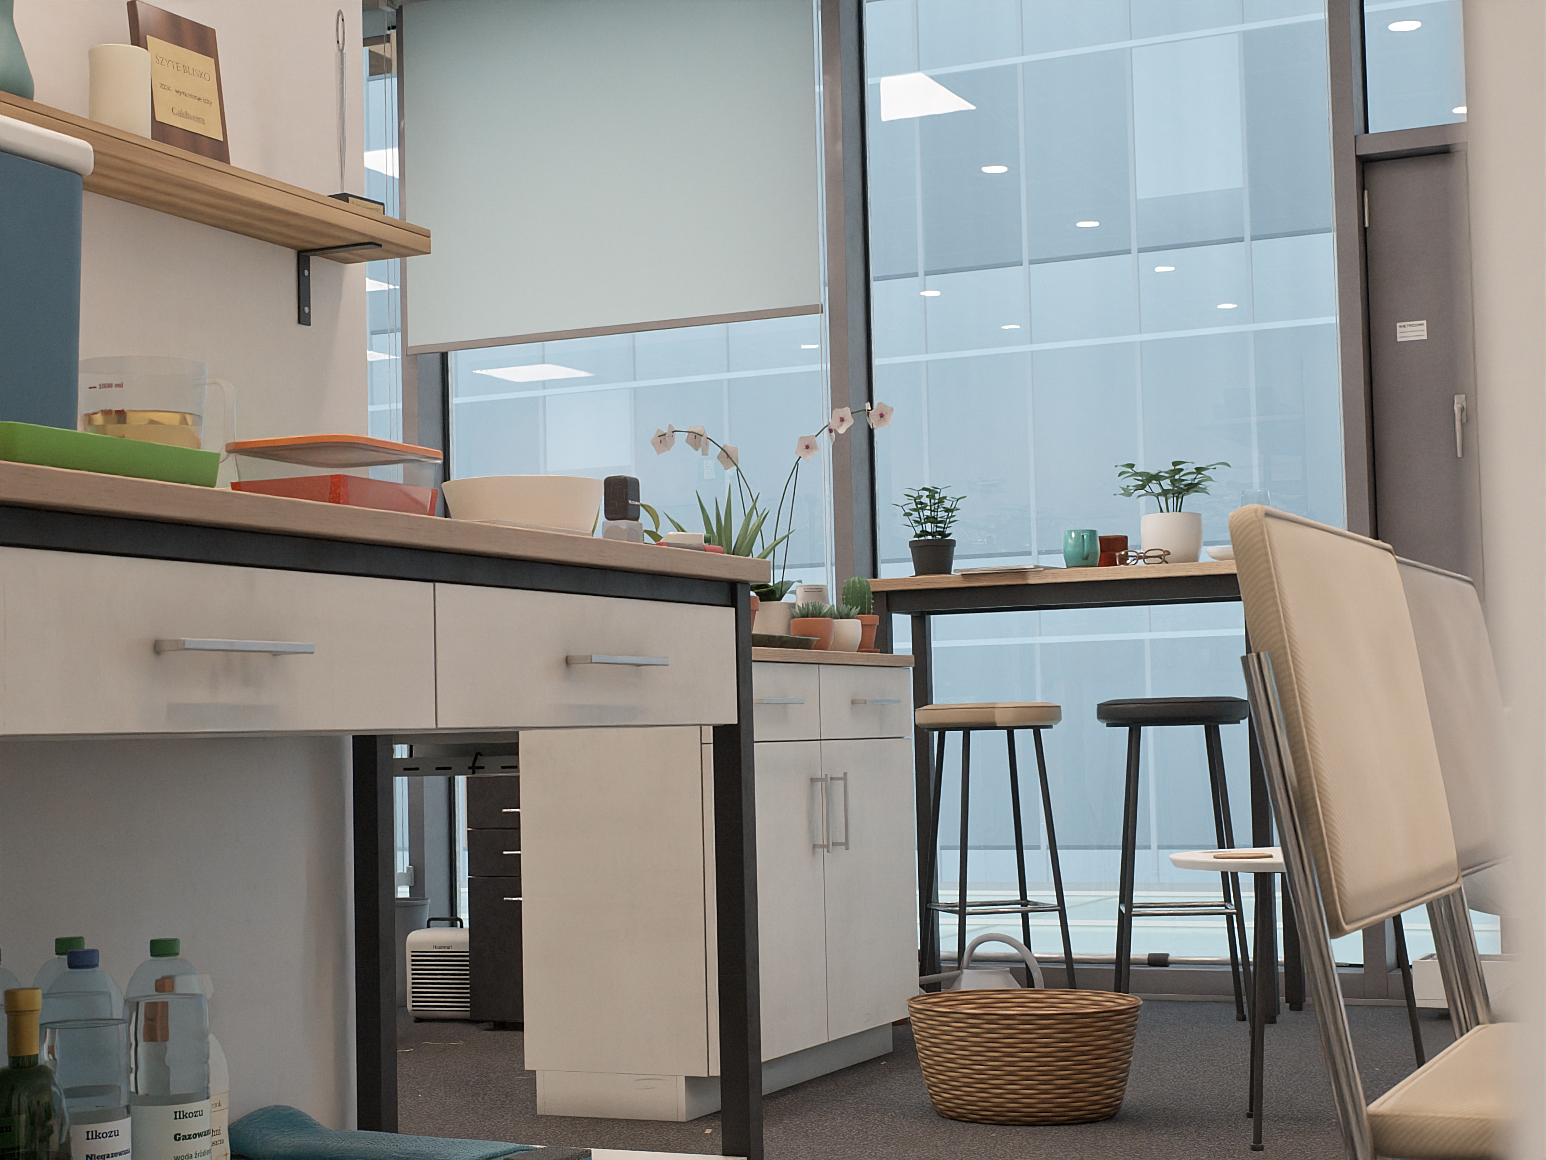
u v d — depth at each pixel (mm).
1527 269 93
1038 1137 4065
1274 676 1481
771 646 4673
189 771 3012
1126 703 5396
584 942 4418
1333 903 1462
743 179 6609
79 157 2217
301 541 2241
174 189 2891
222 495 2093
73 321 2205
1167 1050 5111
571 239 6825
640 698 2813
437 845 7034
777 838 4568
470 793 5781
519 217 6899
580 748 4440
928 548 6092
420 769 6454
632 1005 4372
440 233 7007
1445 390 5908
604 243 6780
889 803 5077
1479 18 94
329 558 2279
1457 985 1898
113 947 2871
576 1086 4412
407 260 7050
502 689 2537
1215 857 3976
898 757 5134
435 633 2429
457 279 6976
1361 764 1559
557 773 4457
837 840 4822
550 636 2633
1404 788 1677
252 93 3195
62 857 2799
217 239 3113
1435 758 1818
